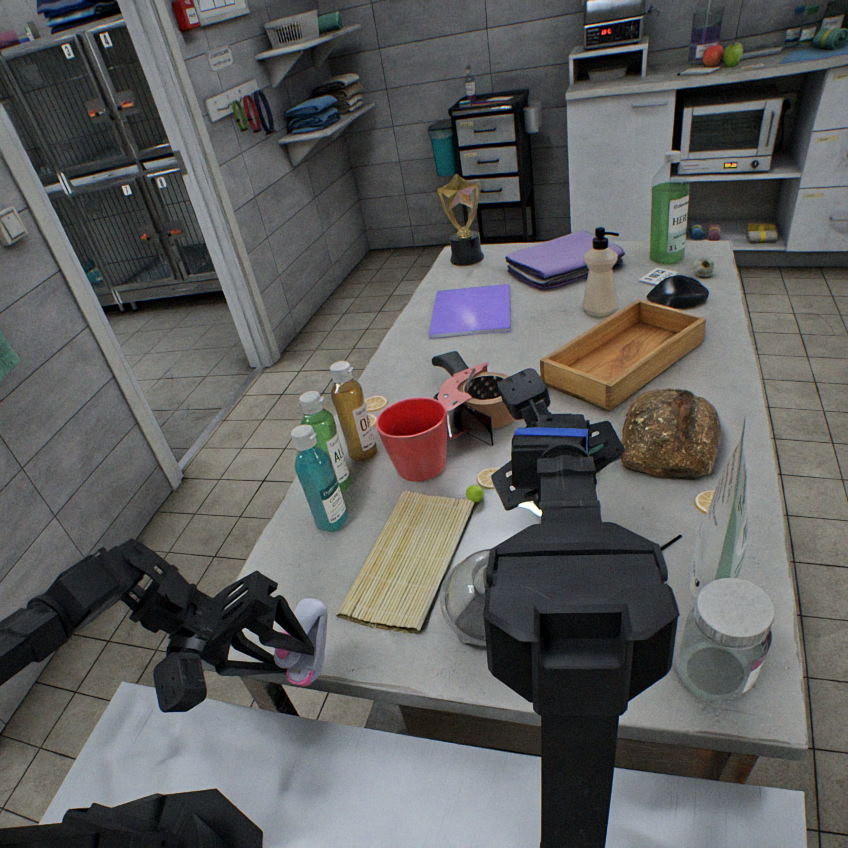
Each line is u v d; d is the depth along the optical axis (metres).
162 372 3.352
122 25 2.750
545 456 0.527
